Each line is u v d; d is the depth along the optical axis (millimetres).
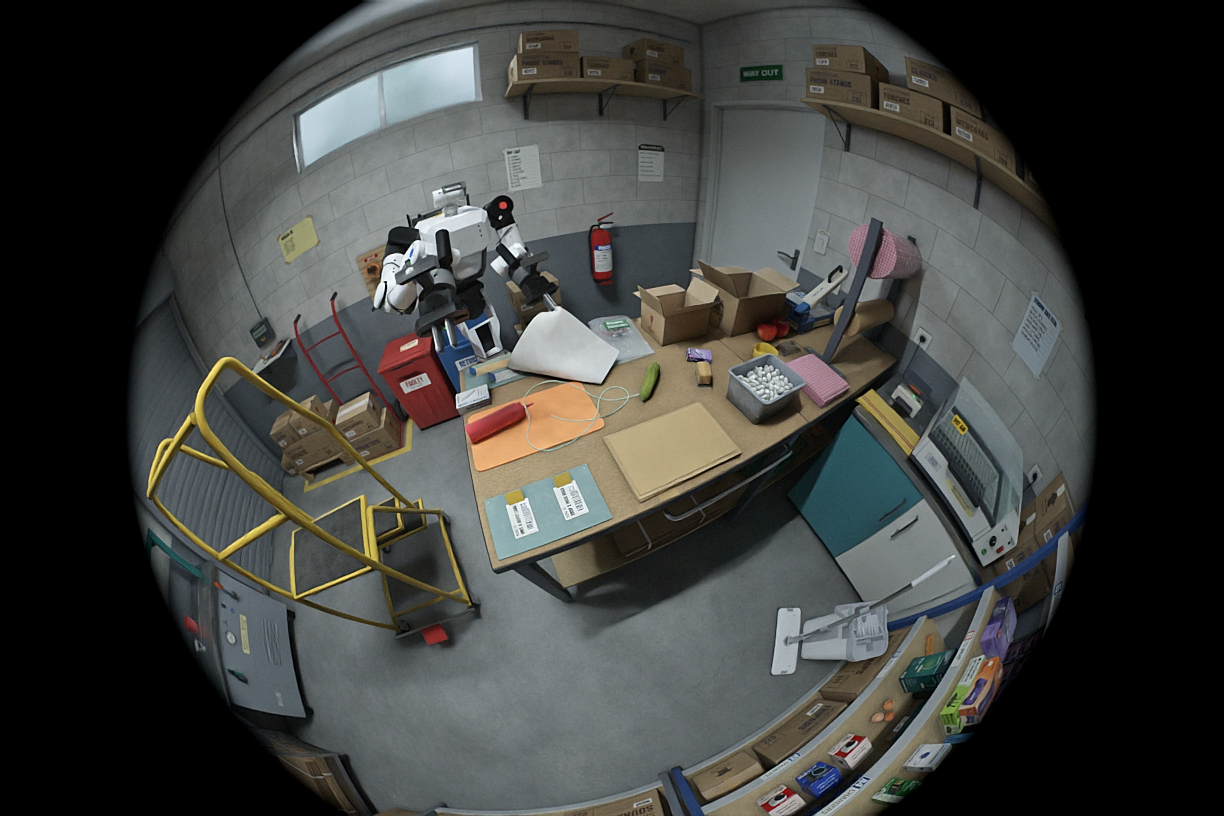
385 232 1222
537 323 896
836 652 683
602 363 953
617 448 748
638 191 1736
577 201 1647
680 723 773
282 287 978
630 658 1017
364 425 1574
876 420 863
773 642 988
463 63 661
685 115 1347
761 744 546
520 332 2016
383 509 805
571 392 902
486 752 622
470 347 1685
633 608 1183
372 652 875
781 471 1435
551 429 805
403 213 1205
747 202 1607
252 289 803
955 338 680
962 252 477
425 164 1058
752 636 1029
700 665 967
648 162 1583
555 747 692
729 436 776
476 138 1081
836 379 877
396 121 772
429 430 1943
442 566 1293
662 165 1628
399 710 677
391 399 2008
